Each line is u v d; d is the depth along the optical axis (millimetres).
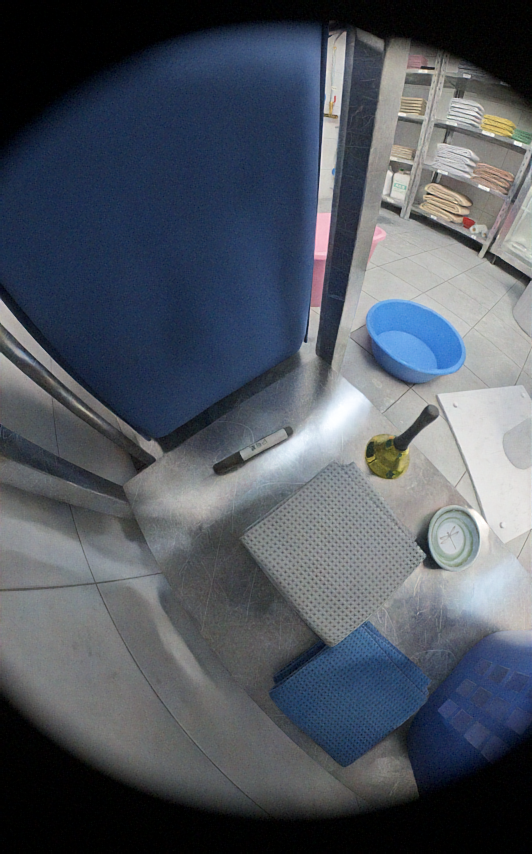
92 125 84
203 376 412
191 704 177
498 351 831
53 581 156
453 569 254
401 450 305
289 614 255
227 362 422
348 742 143
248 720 216
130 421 370
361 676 188
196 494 331
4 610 89
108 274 191
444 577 268
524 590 240
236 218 238
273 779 131
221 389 473
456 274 1158
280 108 150
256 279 328
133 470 569
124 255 190
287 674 209
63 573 176
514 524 487
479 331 888
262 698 198
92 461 388
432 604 251
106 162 115
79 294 183
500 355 819
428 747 112
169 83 88
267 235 280
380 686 179
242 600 263
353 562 217
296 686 184
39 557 158
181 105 109
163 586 345
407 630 237
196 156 156
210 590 268
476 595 249
